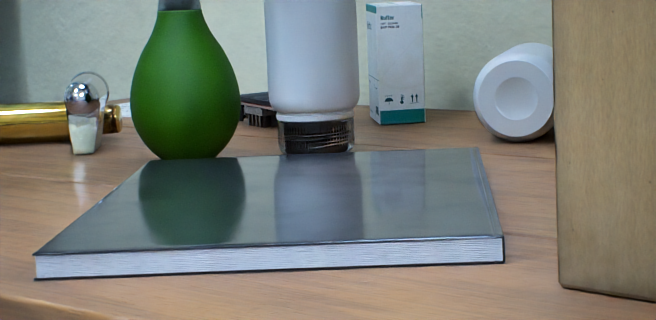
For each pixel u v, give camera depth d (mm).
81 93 846
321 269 525
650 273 453
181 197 633
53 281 528
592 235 466
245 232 547
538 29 962
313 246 523
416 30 928
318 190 633
